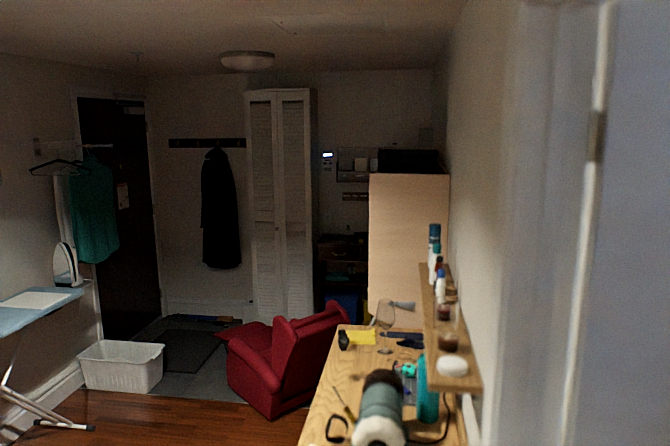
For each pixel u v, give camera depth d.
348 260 3.997
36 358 3.048
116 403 3.242
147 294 4.391
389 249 2.265
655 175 0.811
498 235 0.965
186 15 1.877
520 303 0.933
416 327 2.324
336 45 2.671
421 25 2.121
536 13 0.825
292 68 3.813
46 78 3.075
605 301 0.866
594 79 0.843
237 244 4.417
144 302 4.342
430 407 1.551
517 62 0.857
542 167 0.875
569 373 1.407
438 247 1.838
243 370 3.156
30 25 2.007
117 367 3.321
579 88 0.839
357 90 4.044
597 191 0.840
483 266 1.218
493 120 1.125
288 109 3.807
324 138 4.171
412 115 4.018
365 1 1.687
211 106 4.266
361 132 4.111
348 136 4.135
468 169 1.555
